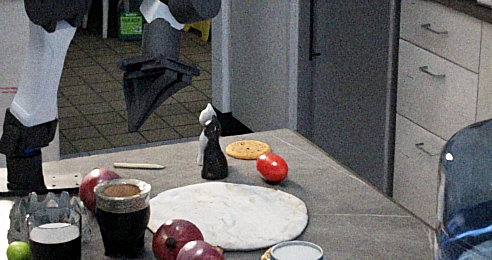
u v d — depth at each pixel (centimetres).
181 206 208.9
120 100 568.7
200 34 683.5
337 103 442.5
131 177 224.3
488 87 354.3
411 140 399.1
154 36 178.4
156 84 176.5
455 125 373.3
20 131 210.1
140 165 228.5
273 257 139.6
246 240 196.0
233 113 513.2
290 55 454.0
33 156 214.9
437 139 384.1
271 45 468.1
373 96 416.7
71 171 227.2
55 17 196.7
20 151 211.8
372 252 193.7
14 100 209.9
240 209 208.6
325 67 447.7
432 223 393.5
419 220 207.3
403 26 394.5
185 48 655.5
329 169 228.4
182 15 176.1
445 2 366.0
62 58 204.7
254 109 491.7
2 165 392.3
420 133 393.3
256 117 490.8
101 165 230.2
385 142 413.4
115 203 187.4
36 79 204.9
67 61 630.9
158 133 524.8
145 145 510.4
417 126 394.4
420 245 196.2
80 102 565.7
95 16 722.6
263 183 221.6
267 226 201.4
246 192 215.4
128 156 234.8
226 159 224.0
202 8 174.7
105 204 188.1
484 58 354.3
